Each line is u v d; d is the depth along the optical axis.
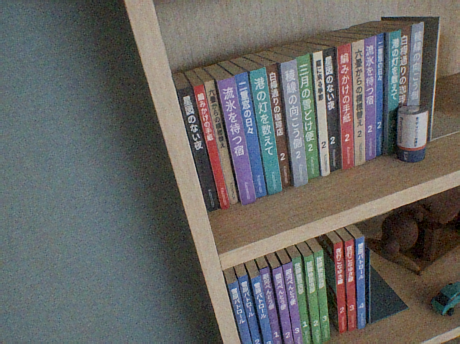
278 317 0.499
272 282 0.468
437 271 0.600
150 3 0.238
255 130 0.385
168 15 0.499
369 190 0.384
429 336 0.503
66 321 0.683
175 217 0.653
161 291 0.713
